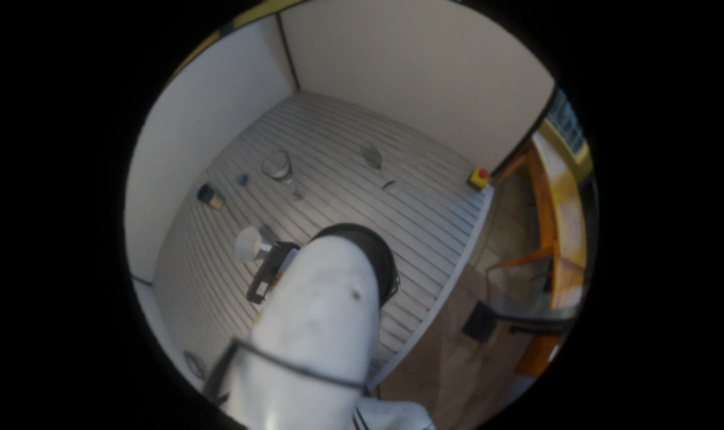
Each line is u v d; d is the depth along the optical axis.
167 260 0.499
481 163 0.575
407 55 0.395
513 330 0.867
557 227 0.457
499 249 1.170
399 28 0.301
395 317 0.429
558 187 0.529
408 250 0.499
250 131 0.765
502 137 0.418
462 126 0.512
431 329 0.999
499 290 1.044
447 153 0.634
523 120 0.303
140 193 0.272
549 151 0.640
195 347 0.342
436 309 0.431
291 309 0.095
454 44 0.260
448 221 0.535
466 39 0.215
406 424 0.128
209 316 0.425
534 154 0.694
